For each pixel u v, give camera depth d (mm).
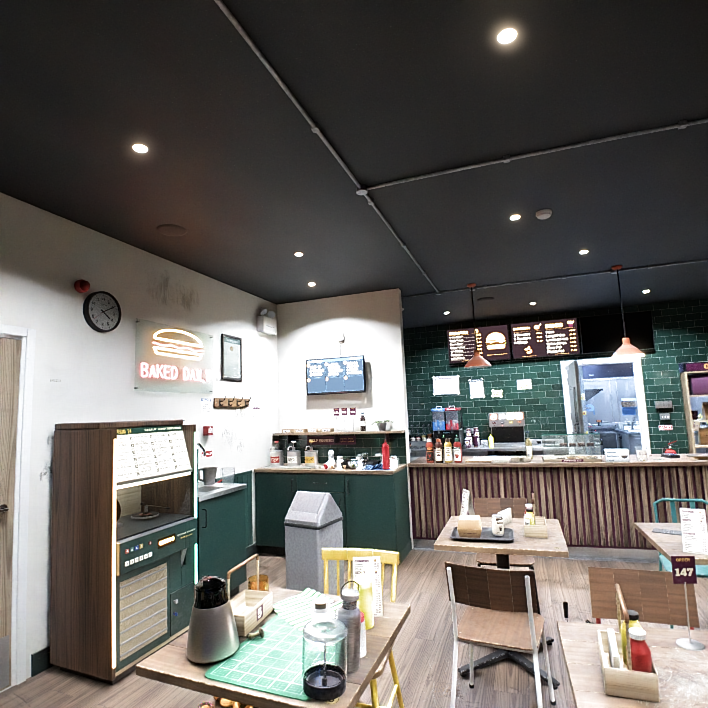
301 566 3561
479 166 2557
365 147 2378
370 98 1996
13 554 2542
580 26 1622
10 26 1510
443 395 7454
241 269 4312
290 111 2064
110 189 2690
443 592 3655
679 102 2057
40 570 2681
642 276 5045
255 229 3390
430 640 2889
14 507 2577
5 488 2540
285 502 4781
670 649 1310
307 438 5373
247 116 2085
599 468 4335
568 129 2264
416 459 5294
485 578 1979
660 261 4507
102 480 2601
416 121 2172
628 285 5427
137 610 2648
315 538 3517
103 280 3311
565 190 2930
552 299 6037
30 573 2623
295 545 3609
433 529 4831
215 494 3502
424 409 7540
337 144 2341
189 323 4175
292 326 5644
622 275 4981
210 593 1410
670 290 5744
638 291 5745
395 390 5084
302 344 5566
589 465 4312
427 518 4847
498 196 2993
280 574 4221
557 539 2490
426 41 1683
